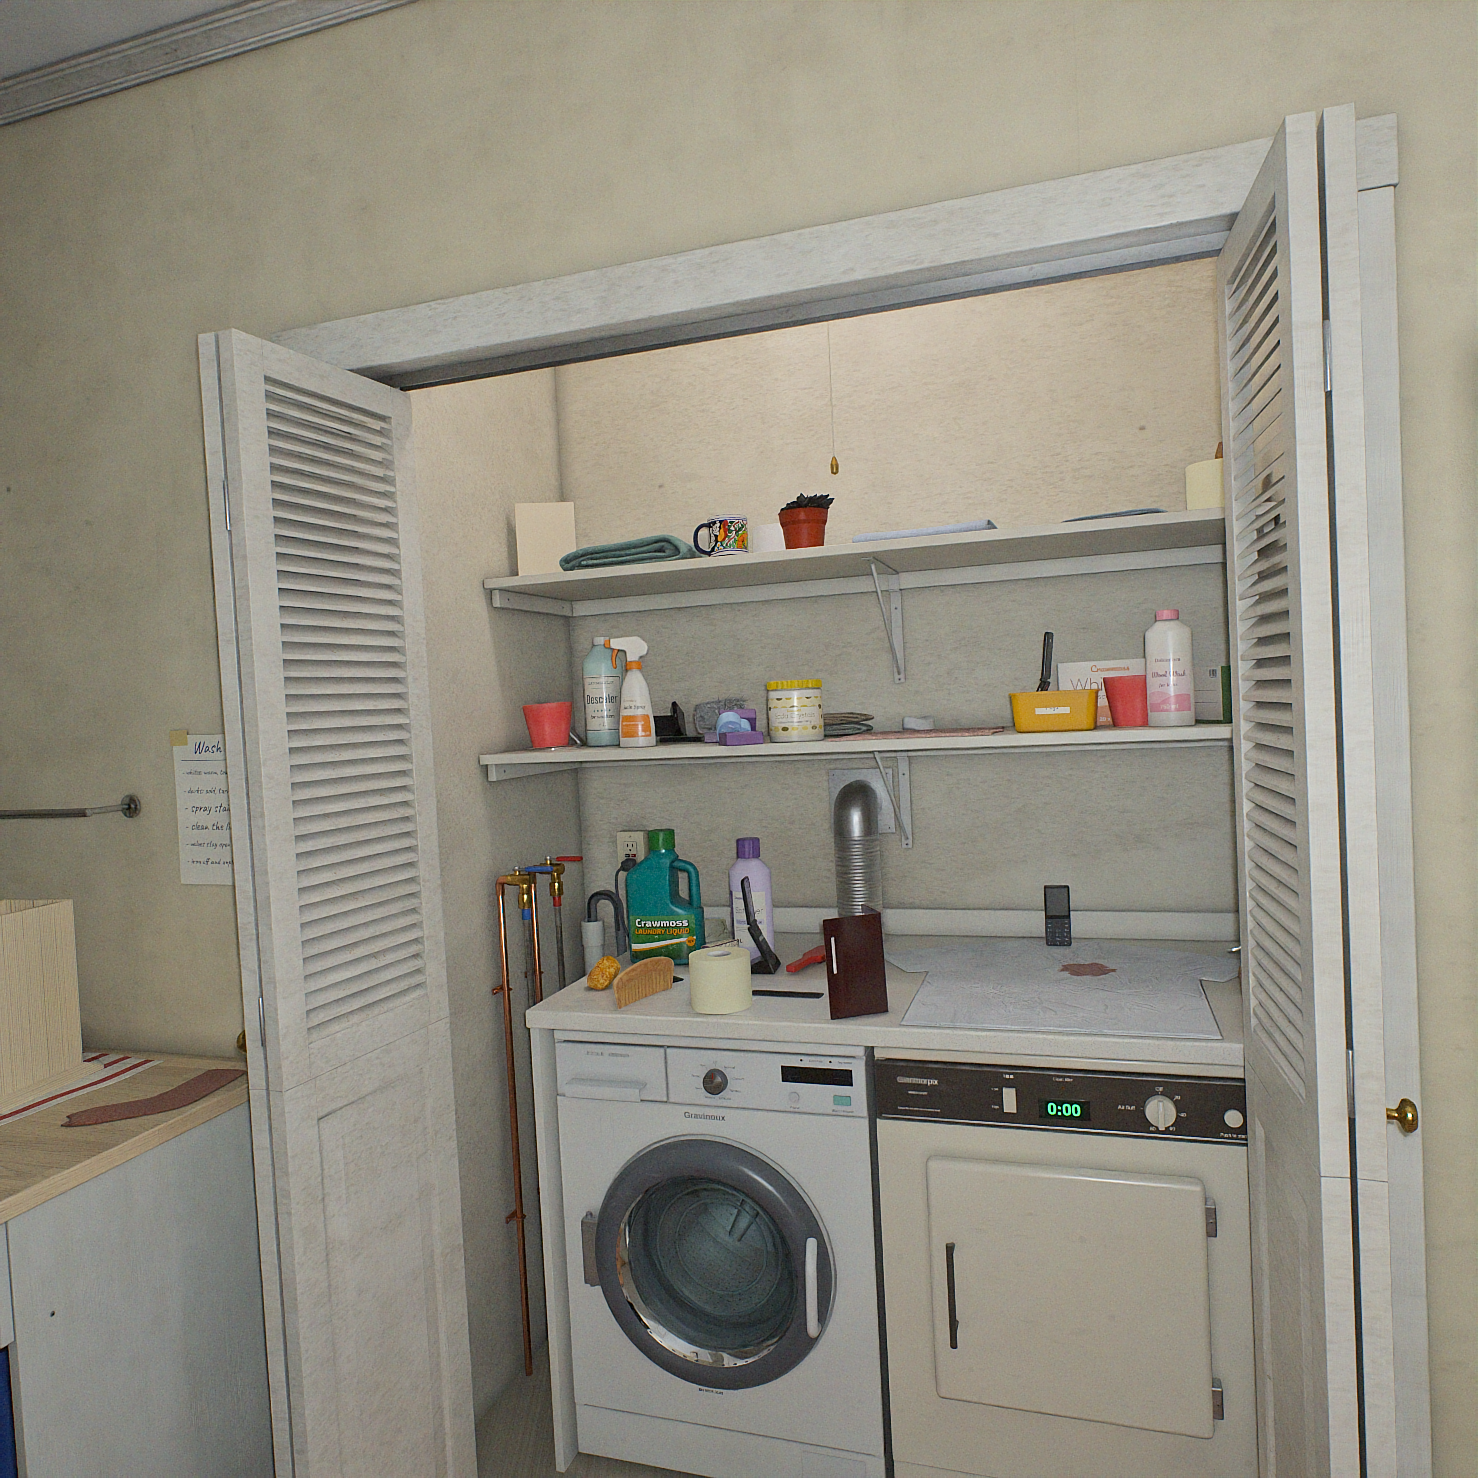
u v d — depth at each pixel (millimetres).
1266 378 1193
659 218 1585
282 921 1523
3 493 2025
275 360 1547
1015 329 2310
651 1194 1927
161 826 1943
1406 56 1278
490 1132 2245
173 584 1907
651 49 1576
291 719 1566
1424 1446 1328
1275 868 1258
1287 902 1199
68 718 2001
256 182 1809
